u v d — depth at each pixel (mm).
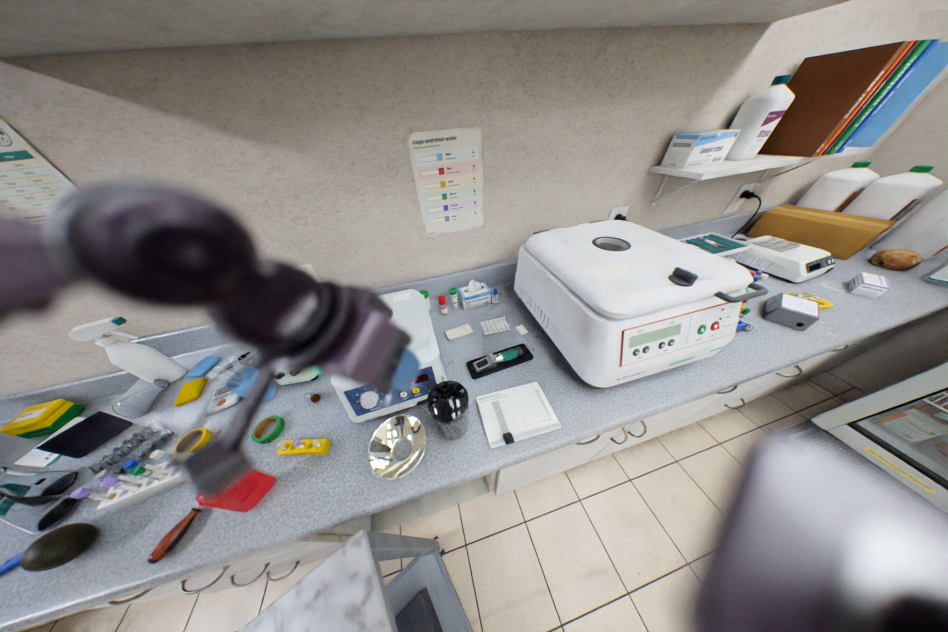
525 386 572
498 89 552
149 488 437
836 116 650
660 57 595
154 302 78
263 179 545
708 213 1024
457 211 717
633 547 929
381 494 429
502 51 511
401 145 574
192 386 646
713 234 899
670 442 1210
